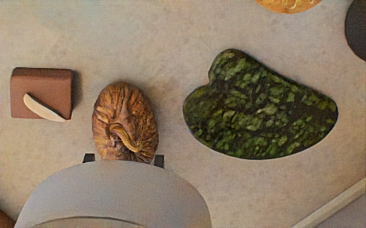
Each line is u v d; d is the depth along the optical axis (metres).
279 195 0.331
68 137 0.298
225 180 0.322
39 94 0.272
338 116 0.313
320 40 0.292
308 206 0.337
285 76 0.299
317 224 0.341
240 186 0.325
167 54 0.285
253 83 0.291
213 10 0.278
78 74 0.284
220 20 0.281
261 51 0.291
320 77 0.301
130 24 0.276
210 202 0.327
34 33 0.272
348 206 0.335
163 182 0.205
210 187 0.322
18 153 0.298
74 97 0.289
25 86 0.269
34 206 0.199
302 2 0.272
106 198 0.190
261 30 0.286
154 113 0.298
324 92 0.306
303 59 0.296
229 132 0.302
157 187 0.201
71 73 0.277
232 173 0.320
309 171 0.326
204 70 0.291
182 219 0.192
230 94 0.292
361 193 0.333
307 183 0.330
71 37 0.275
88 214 0.162
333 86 0.305
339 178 0.331
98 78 0.286
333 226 0.331
